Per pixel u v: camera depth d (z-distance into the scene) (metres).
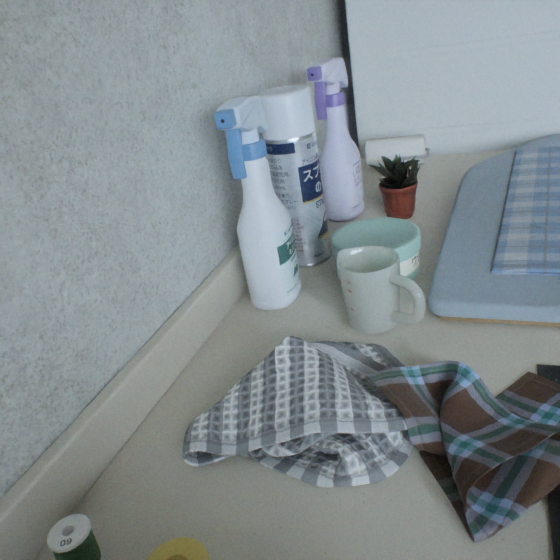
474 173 0.879
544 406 0.449
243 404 0.474
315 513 0.400
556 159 0.865
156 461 0.470
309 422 0.430
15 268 0.400
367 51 1.059
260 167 0.601
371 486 0.413
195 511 0.418
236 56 0.709
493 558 0.352
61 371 0.443
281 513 0.405
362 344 0.553
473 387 0.458
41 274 0.422
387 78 1.069
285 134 0.667
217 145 0.668
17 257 0.401
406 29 1.021
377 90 1.085
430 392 0.477
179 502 0.428
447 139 1.085
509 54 0.987
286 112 0.656
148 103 0.540
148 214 0.543
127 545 0.402
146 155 0.539
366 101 1.101
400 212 0.822
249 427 0.457
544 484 0.379
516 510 0.371
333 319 0.620
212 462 0.451
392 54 1.046
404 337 0.570
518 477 0.388
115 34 0.495
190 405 0.527
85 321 0.466
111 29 0.490
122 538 0.408
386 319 0.604
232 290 0.676
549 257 0.606
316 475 0.420
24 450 0.412
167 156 0.571
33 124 0.413
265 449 0.444
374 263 0.640
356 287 0.668
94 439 0.456
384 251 0.634
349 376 0.484
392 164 0.821
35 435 0.421
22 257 0.405
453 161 1.028
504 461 0.403
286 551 0.378
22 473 0.411
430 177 0.972
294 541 0.383
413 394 0.457
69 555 0.368
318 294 0.674
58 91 0.434
